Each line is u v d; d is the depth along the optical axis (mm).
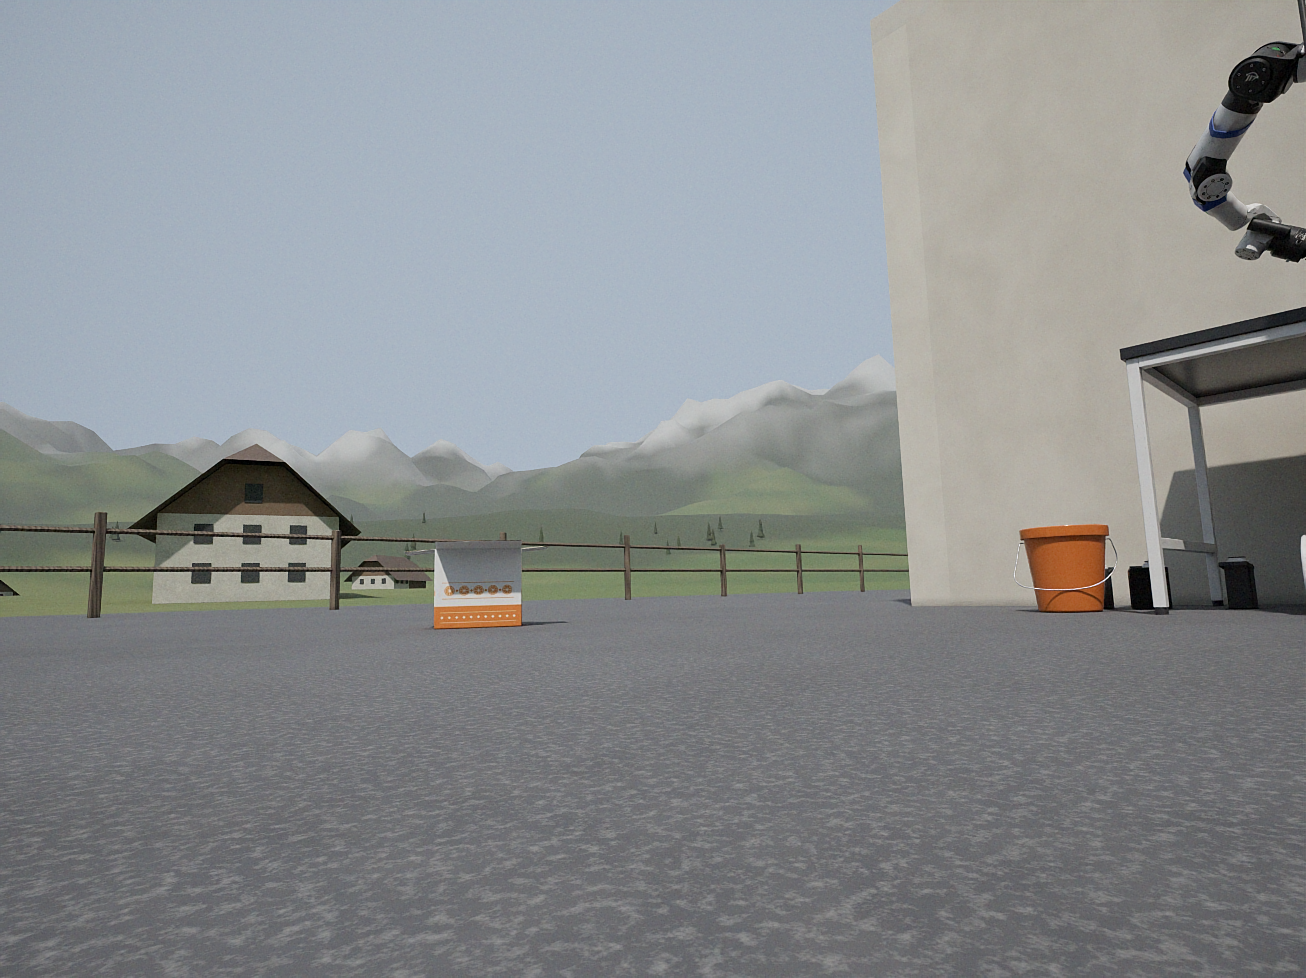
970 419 3414
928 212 3643
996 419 3325
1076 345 3097
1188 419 2787
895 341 3730
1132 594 2432
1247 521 2635
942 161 3606
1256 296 2660
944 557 3461
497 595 2421
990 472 3328
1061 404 3125
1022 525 3209
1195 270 2803
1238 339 1953
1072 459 3078
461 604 2388
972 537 3369
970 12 3551
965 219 3498
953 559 3428
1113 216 3025
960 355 3471
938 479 3510
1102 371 3017
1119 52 3051
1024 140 3317
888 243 3799
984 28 3493
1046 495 3145
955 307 3505
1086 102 3133
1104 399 3004
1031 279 3252
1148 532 2073
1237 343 1954
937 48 3668
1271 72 1765
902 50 3815
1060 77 3219
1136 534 2888
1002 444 3297
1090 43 3137
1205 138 1966
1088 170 3109
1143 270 2932
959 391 3462
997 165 3401
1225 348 1973
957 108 3567
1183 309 2823
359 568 9414
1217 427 2719
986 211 3425
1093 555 2325
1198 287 2792
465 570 2406
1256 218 2084
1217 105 2786
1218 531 2695
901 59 3816
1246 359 2174
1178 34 2898
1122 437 2947
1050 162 3226
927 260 3630
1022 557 3200
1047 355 3180
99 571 7600
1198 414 2612
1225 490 2688
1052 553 2357
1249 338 1936
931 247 3618
